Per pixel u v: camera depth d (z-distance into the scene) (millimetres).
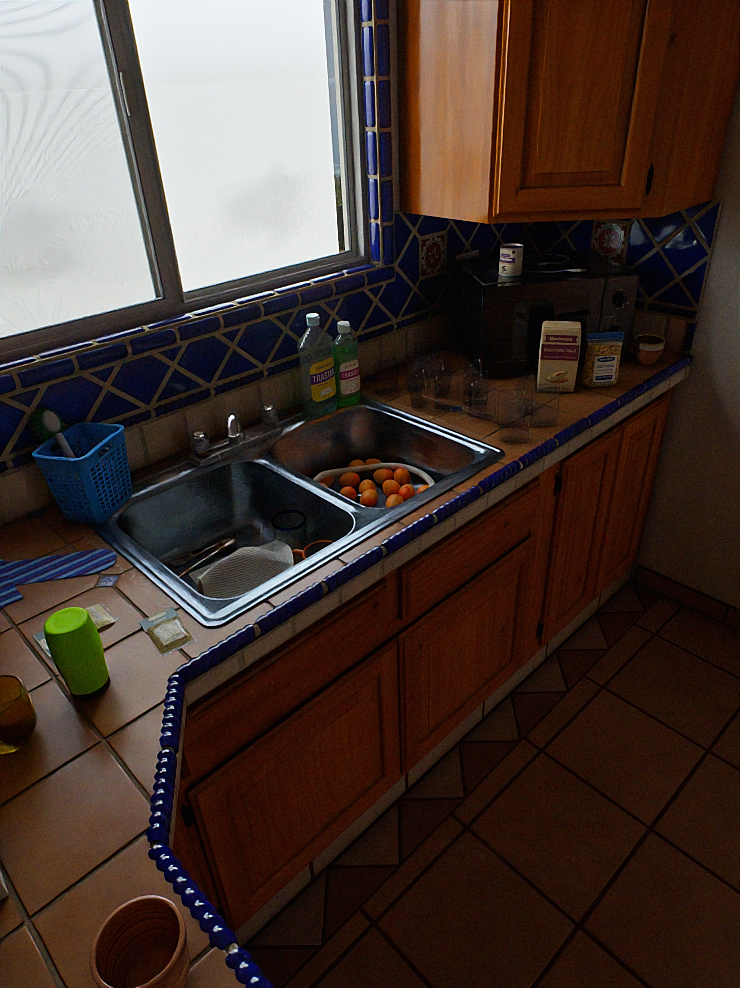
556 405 1828
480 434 1699
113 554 1316
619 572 2399
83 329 1454
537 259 2080
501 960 1521
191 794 1201
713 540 2302
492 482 1504
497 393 1910
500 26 1499
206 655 1078
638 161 1622
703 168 1776
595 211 1688
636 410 2034
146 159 1423
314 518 1518
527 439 1667
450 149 1709
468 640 1746
